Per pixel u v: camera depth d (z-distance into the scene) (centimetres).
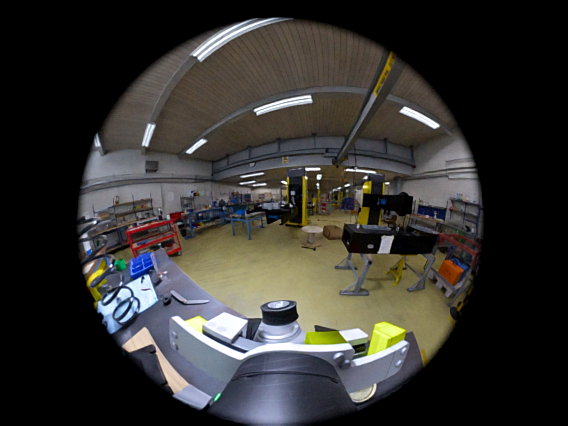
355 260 165.5
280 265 172.2
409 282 76.3
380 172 322.7
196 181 468.3
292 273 150.9
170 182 327.2
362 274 87.5
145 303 11.1
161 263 32.0
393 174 294.6
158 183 271.1
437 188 109.1
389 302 66.6
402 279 88.0
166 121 119.9
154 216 251.7
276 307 11.8
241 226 420.8
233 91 120.9
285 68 75.0
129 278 14.4
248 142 392.2
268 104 163.5
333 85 100.6
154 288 18.1
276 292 115.4
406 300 55.8
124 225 125.2
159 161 248.4
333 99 143.0
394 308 56.3
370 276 118.0
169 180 320.1
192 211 279.1
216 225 441.4
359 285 90.0
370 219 324.6
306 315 82.2
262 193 1013.0
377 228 93.2
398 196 133.0
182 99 85.4
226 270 152.5
